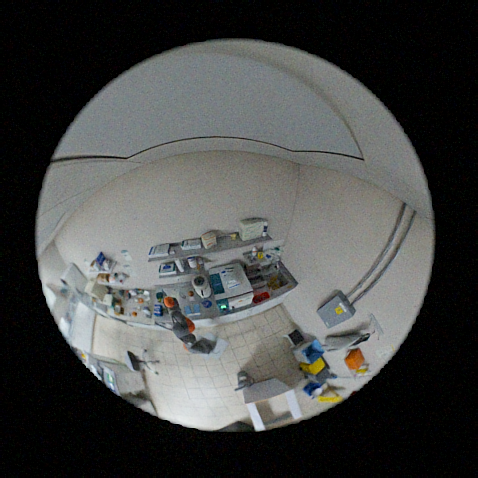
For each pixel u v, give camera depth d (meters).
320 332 0.799
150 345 0.823
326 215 0.917
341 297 0.628
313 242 1.177
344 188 0.592
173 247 1.052
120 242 0.830
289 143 0.435
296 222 1.440
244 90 0.068
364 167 0.172
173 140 0.353
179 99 0.068
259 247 1.614
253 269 1.854
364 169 0.190
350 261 0.634
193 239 1.158
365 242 0.453
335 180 0.665
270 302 1.598
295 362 0.690
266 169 1.010
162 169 0.698
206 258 1.408
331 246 0.899
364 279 0.417
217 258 1.468
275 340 1.290
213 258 1.446
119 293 0.972
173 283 1.482
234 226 1.283
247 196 1.129
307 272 1.308
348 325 0.395
